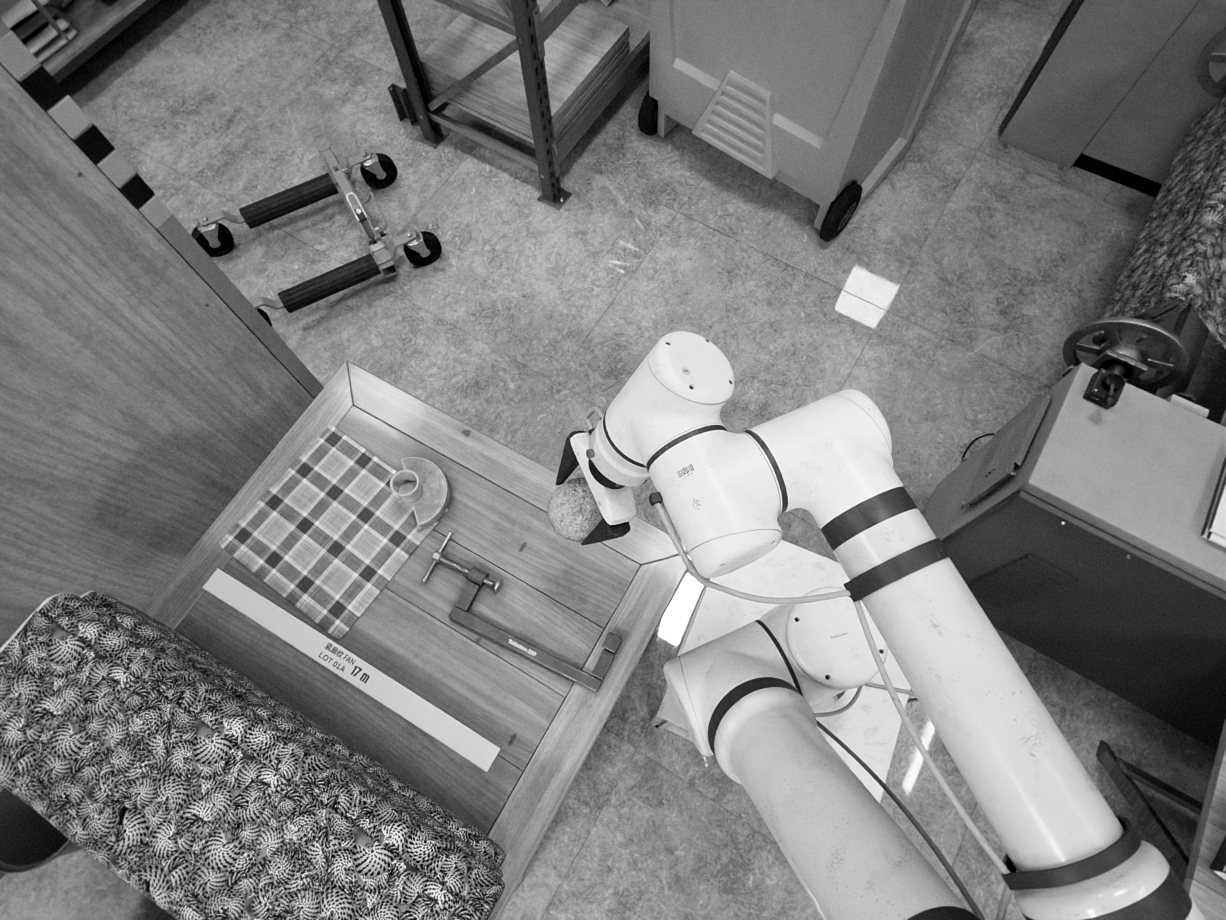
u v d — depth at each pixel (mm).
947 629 673
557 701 1183
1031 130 2531
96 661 1010
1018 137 2576
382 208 2559
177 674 1013
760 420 2225
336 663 1211
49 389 1259
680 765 1861
